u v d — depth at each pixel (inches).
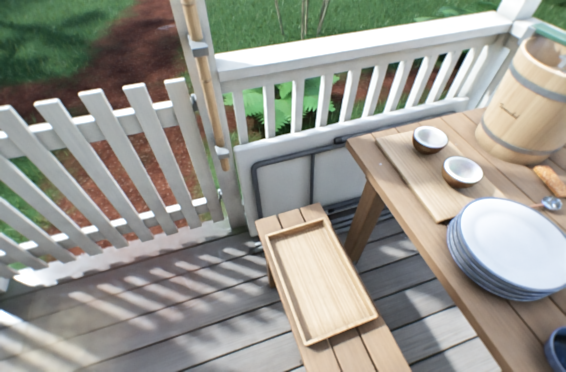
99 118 37.56
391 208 33.69
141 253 61.55
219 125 40.12
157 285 57.22
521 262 25.72
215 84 38.22
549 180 34.55
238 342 50.74
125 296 55.87
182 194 53.14
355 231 50.05
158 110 40.06
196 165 48.95
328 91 46.43
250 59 38.48
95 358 49.25
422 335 51.38
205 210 59.85
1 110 33.22
